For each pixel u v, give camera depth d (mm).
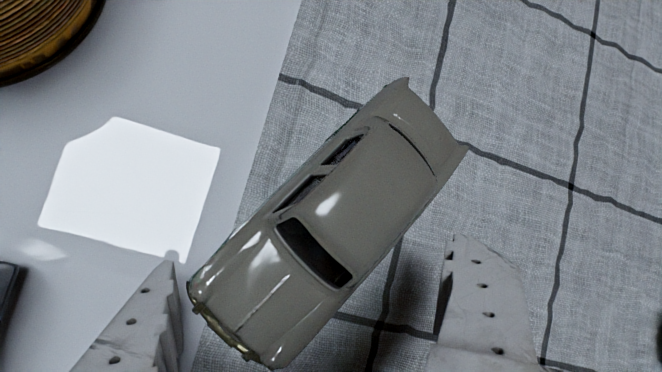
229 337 122
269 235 116
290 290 116
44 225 120
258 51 143
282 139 141
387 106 131
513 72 172
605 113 185
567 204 174
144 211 128
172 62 135
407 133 130
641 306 181
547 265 168
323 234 110
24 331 116
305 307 118
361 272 114
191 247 131
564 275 170
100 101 128
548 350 165
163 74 134
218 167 136
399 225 116
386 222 114
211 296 114
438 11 165
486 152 165
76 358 119
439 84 161
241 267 115
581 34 185
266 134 140
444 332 77
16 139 120
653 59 197
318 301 119
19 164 120
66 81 125
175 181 132
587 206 177
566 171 175
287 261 116
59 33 115
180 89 135
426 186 121
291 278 116
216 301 114
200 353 128
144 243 127
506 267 99
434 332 105
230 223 135
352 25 153
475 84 166
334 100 148
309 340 119
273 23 146
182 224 131
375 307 146
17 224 118
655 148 192
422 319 150
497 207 163
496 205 163
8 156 119
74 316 120
